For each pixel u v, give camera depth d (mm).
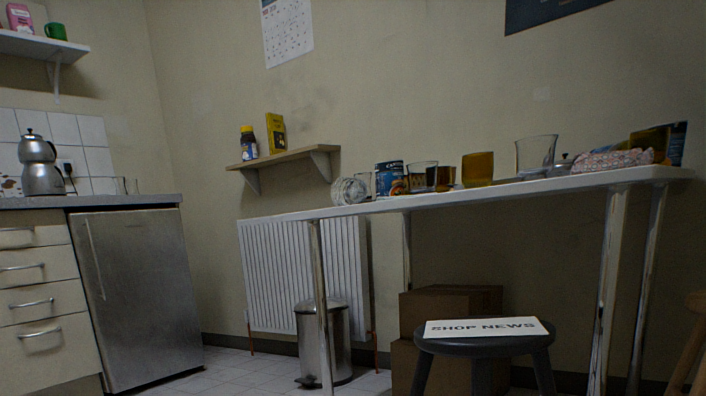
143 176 2824
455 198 1155
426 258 2029
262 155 2445
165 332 2413
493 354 922
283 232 2380
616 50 1429
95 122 2572
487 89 1684
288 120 2274
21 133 2326
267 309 2619
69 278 2068
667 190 1385
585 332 1717
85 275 2081
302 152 2099
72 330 2110
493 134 1715
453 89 1757
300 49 2116
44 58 2332
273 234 2423
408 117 1896
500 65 1636
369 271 2236
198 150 2744
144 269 2277
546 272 1740
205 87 2559
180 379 2538
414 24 1776
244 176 2431
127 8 2613
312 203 2331
